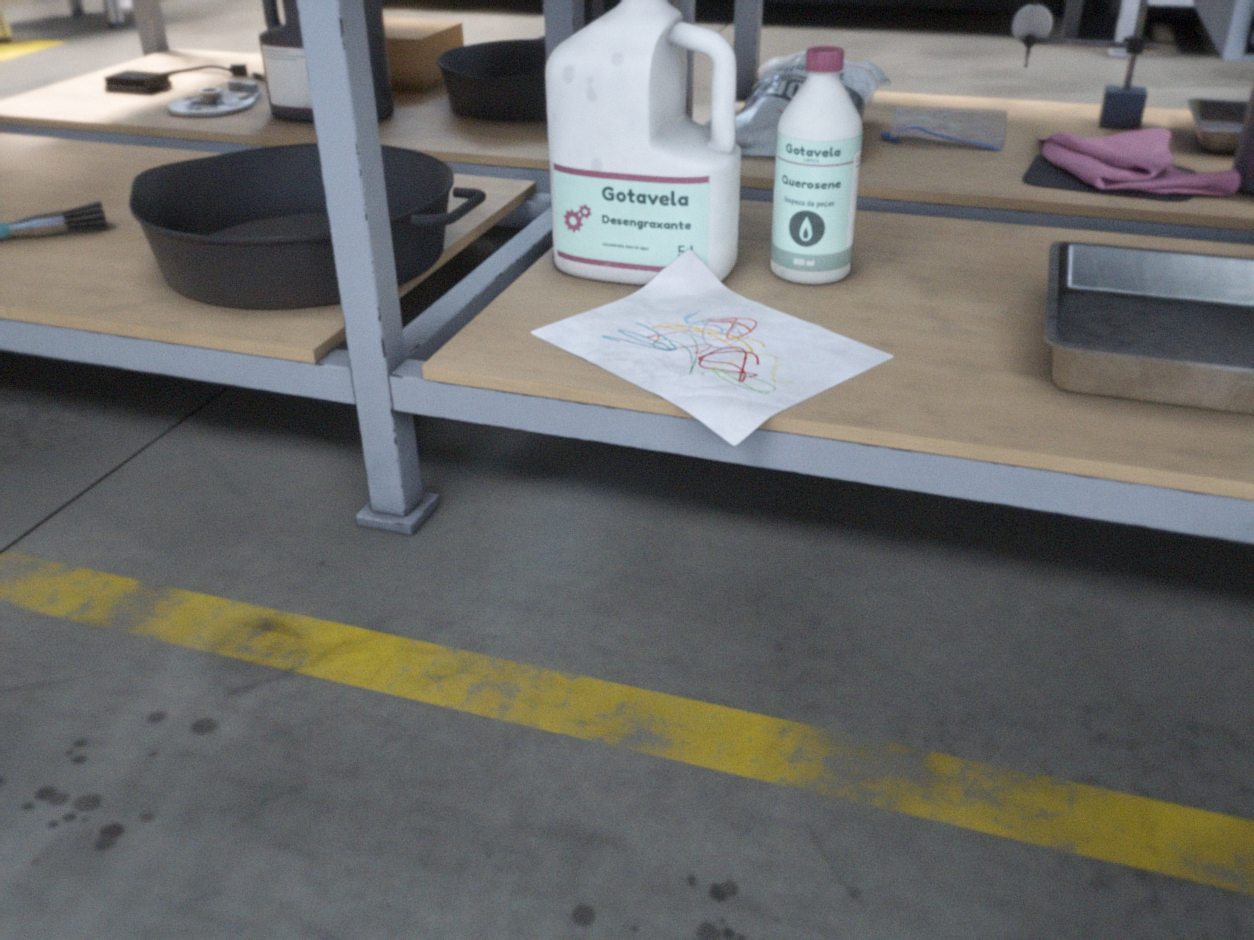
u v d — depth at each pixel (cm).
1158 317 114.8
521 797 87.0
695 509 121.0
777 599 107.5
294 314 118.9
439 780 88.6
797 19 365.1
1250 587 108.2
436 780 88.6
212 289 119.3
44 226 138.7
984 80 288.8
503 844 83.2
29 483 127.3
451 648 102.0
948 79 290.3
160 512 121.9
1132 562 111.8
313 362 112.1
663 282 122.2
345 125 98.3
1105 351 97.2
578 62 114.6
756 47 199.0
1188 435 94.7
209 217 139.2
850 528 117.5
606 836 83.7
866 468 98.4
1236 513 89.9
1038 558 112.6
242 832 84.5
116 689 98.0
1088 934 76.1
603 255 123.3
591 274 125.0
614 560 113.3
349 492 124.8
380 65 182.7
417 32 204.1
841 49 114.9
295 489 125.5
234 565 113.4
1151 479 90.7
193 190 137.7
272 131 181.9
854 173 118.9
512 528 118.4
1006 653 100.5
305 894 79.7
